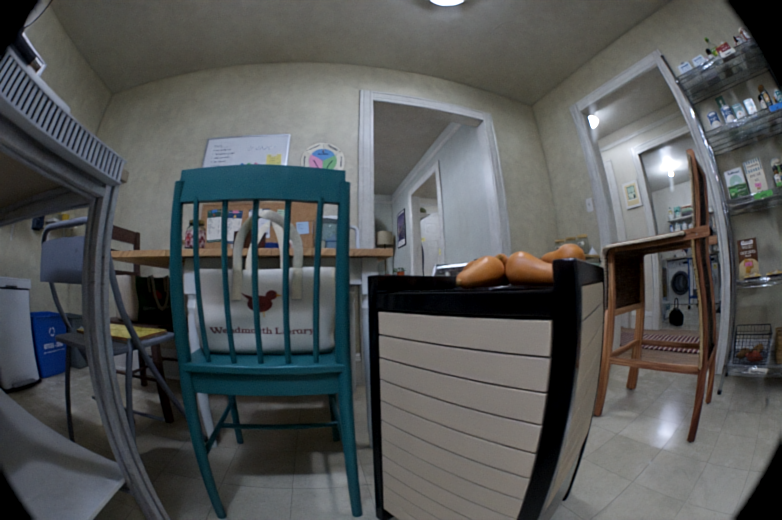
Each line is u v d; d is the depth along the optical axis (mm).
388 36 1533
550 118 2032
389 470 477
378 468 503
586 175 1747
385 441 493
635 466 414
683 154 2127
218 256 784
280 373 527
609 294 854
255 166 499
